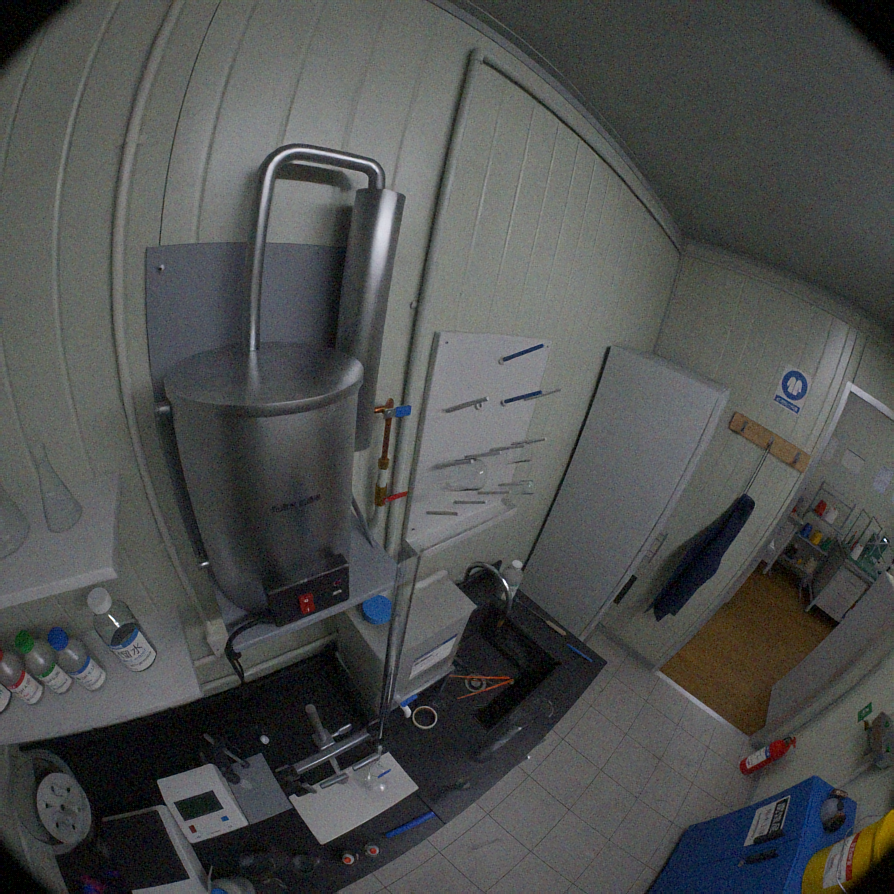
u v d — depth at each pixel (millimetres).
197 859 272
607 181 732
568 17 238
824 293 816
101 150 153
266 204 300
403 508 843
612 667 1870
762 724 1318
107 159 167
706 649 1988
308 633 830
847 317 757
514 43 348
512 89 427
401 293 555
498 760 723
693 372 1275
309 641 850
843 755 462
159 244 277
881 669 577
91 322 257
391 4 218
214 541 333
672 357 1508
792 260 792
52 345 226
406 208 472
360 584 484
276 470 299
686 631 1636
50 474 274
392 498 712
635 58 290
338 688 845
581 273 859
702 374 1376
